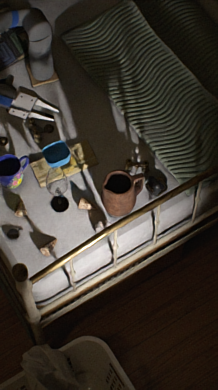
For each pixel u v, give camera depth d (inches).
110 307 126.53
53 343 123.66
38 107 116.15
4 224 106.66
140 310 126.24
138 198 108.49
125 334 124.28
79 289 105.18
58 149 111.63
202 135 112.44
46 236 105.71
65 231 106.05
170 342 123.58
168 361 122.08
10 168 109.87
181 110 114.62
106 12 123.79
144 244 110.36
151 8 123.97
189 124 113.41
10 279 110.39
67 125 114.57
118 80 117.31
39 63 114.22
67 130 114.17
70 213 107.42
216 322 125.14
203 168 109.74
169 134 112.51
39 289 102.46
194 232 114.31
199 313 125.90
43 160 111.17
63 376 113.31
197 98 115.57
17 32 120.51
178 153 110.90
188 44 120.49
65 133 113.95
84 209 107.75
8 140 113.36
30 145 112.93
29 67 119.30
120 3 124.44
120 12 123.74
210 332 124.33
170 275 129.18
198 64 118.41
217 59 118.50
